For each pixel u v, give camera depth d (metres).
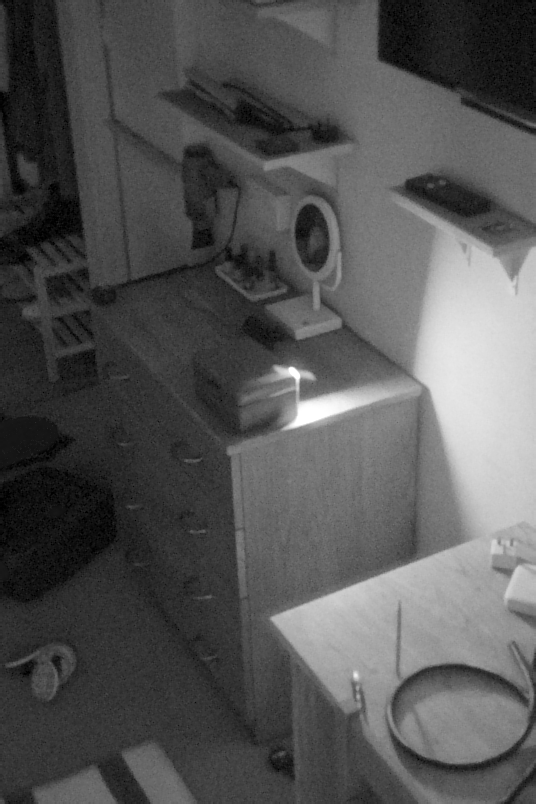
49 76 3.725
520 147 2.000
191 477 2.593
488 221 2.039
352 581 2.677
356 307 2.673
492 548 2.162
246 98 2.737
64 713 2.901
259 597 2.560
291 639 2.022
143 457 2.875
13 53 4.007
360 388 2.480
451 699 1.891
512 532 2.249
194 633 2.915
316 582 2.622
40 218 4.188
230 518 2.444
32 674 2.967
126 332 2.726
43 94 3.835
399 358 2.566
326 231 2.584
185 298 2.863
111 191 3.835
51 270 4.059
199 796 2.672
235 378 2.342
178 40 2.993
